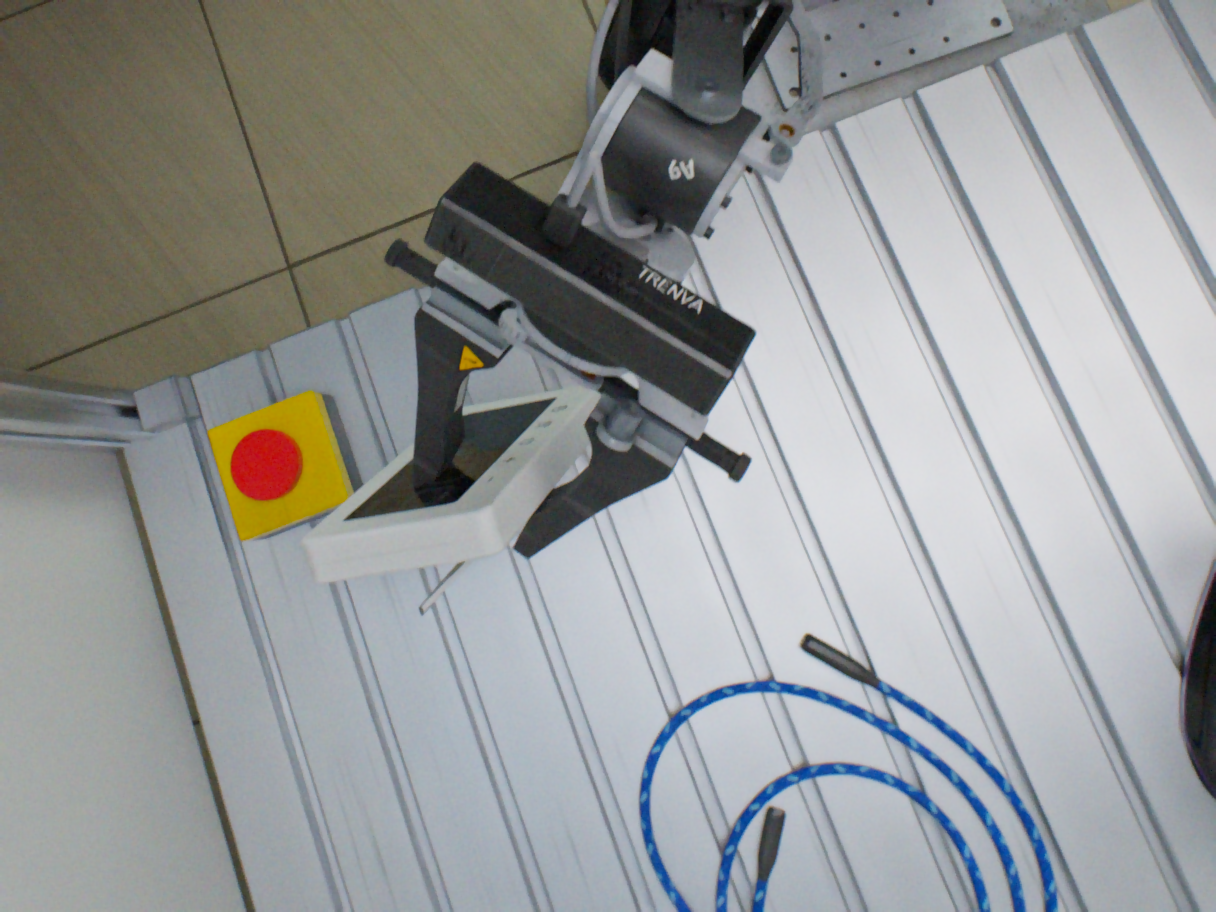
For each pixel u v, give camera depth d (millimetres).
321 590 824
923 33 1135
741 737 774
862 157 843
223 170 1701
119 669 747
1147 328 798
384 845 785
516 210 507
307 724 806
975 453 805
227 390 861
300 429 794
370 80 1704
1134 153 834
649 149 523
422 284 1634
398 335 855
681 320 489
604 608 800
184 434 857
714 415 818
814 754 767
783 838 759
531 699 793
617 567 816
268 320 1647
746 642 797
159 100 1734
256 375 860
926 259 824
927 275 821
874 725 761
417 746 795
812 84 551
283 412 798
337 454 799
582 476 597
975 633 771
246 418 800
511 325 565
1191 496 773
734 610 802
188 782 777
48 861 604
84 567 754
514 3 1704
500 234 495
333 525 587
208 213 1690
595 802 776
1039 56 844
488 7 1707
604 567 806
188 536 842
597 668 793
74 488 781
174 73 1741
